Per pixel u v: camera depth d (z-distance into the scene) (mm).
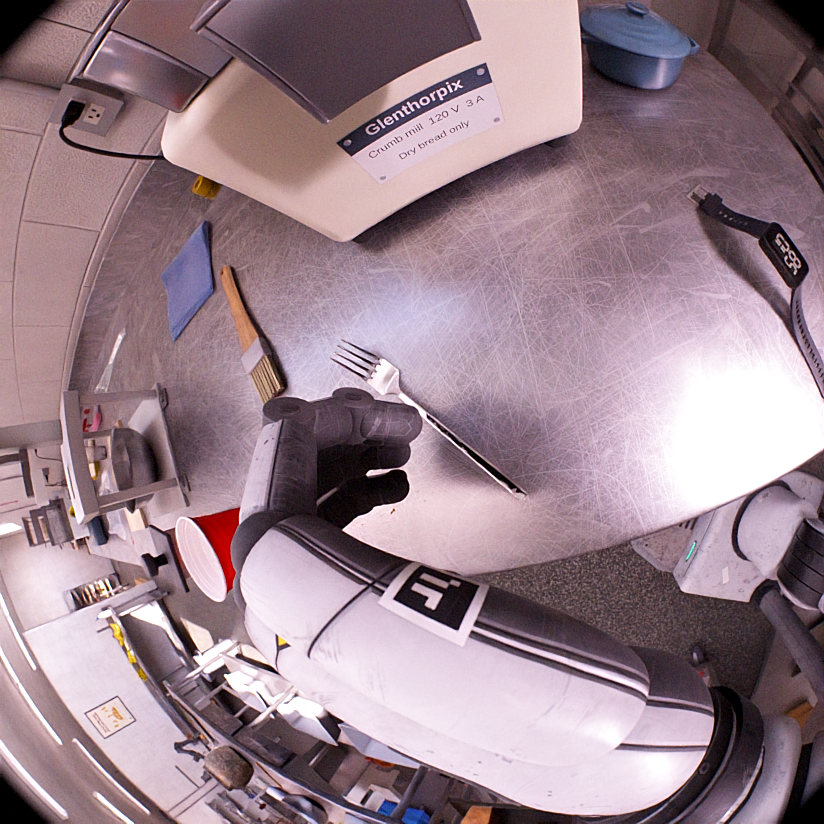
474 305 234
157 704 2174
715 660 743
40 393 659
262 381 320
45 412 779
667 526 188
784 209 104
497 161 209
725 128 110
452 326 243
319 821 550
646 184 163
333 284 284
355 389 132
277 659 59
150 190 358
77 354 632
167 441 455
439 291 244
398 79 103
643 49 89
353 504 174
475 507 251
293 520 62
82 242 358
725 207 130
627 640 947
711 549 384
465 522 255
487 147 172
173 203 422
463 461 251
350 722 51
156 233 466
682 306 170
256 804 2073
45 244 282
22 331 395
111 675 1874
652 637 898
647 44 83
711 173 134
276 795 1357
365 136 139
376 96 112
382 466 173
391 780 1550
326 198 184
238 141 109
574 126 154
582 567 1024
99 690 1588
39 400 685
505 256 220
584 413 210
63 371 671
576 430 214
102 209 330
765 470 147
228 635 2291
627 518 201
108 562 5053
